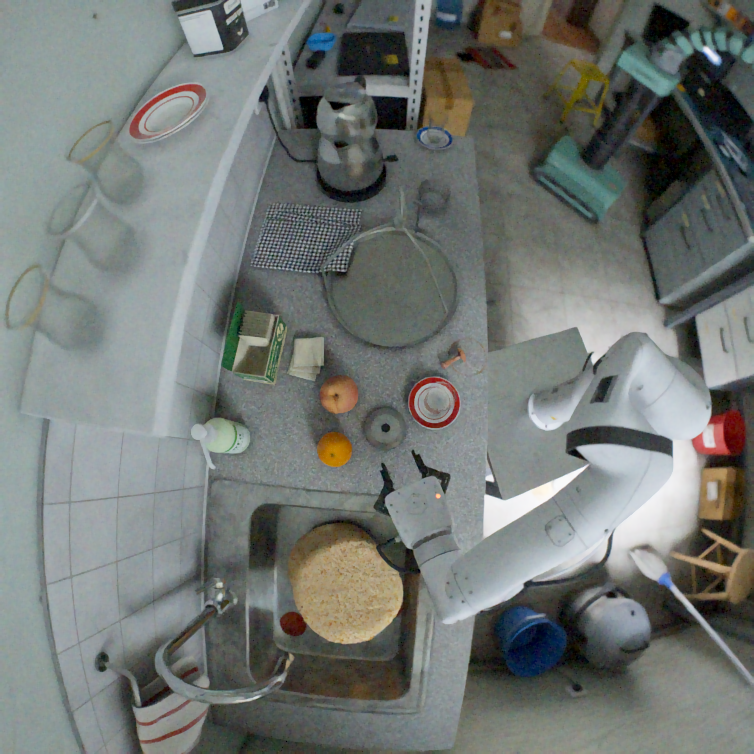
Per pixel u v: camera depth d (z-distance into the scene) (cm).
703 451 155.4
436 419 74.2
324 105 62.0
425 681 62.8
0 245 21.0
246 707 60.9
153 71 35.3
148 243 29.4
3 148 17.2
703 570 146.4
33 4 10.7
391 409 74.7
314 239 83.4
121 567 41.4
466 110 155.9
